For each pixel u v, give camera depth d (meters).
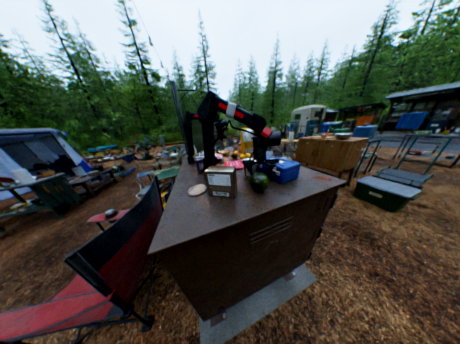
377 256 0.904
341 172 1.726
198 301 0.441
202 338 0.608
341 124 8.840
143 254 0.582
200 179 0.622
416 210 1.290
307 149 2.109
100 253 0.379
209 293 0.446
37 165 4.052
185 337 0.617
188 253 0.312
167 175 2.352
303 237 0.563
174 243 0.270
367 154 2.211
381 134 6.997
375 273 0.804
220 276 0.423
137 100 12.845
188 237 0.283
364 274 0.807
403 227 1.112
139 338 0.620
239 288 0.530
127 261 0.481
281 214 0.403
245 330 0.626
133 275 0.522
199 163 0.672
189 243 0.298
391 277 0.771
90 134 11.743
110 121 12.217
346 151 1.547
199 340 0.604
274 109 18.245
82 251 0.330
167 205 0.419
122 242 0.462
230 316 0.680
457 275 0.727
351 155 1.614
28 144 4.011
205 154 0.532
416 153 2.587
